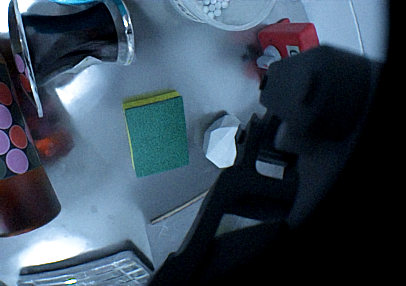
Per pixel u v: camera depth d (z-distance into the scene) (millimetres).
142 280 254
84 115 272
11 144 186
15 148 186
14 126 198
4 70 227
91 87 273
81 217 266
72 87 273
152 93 271
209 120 267
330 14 226
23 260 264
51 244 265
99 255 263
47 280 258
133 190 266
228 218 197
